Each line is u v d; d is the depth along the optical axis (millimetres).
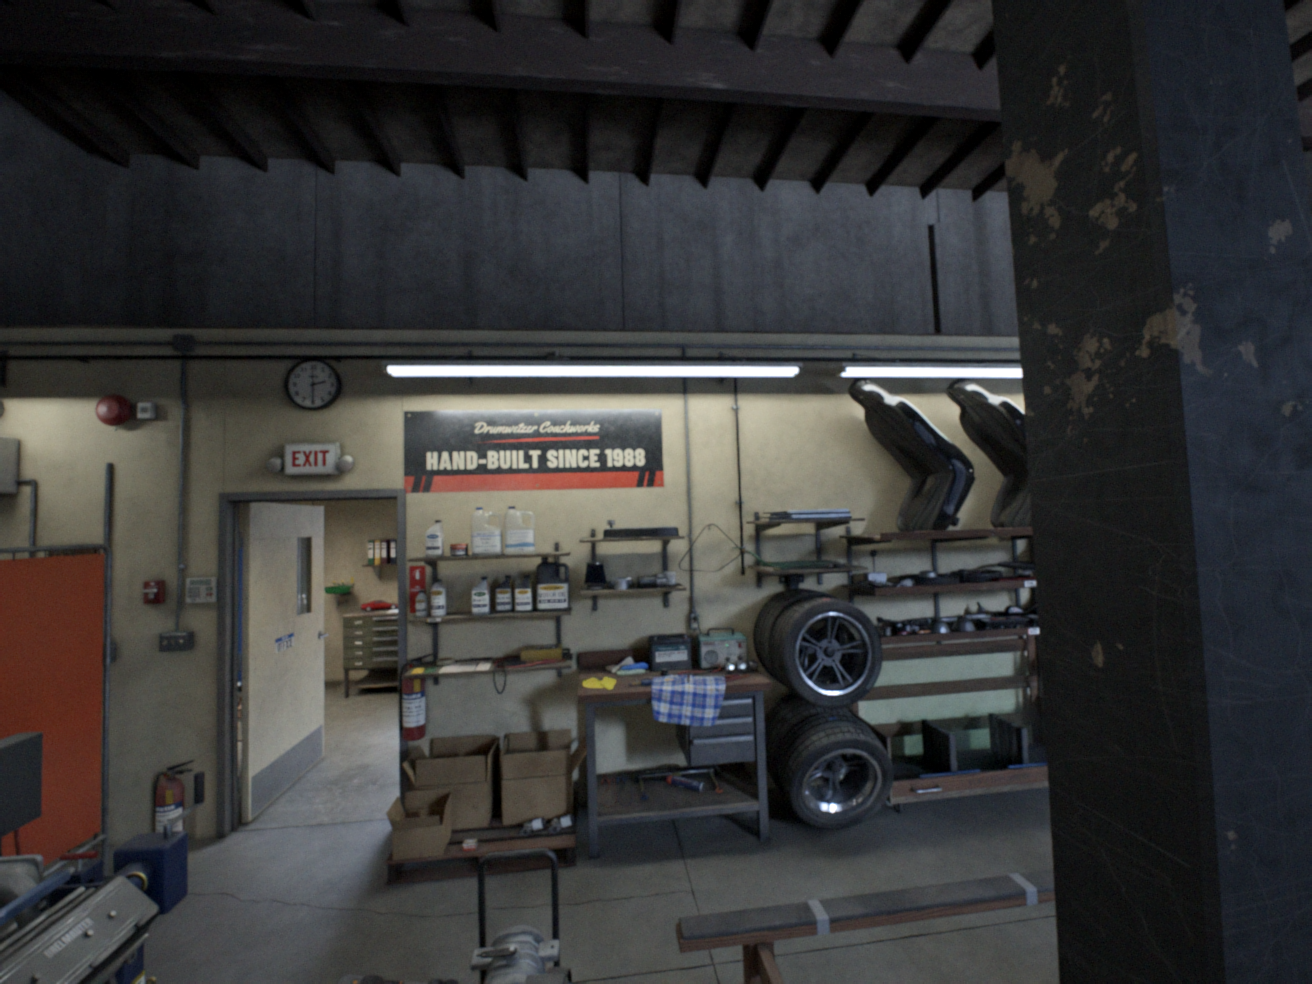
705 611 3759
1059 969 480
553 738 3520
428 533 3389
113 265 6651
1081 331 447
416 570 3544
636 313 7413
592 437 3736
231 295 6798
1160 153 387
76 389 3365
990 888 1996
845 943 2350
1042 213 482
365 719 5321
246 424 3474
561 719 3600
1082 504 451
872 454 3976
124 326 3420
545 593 3423
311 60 4852
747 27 5318
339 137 6635
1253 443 382
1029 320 500
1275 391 387
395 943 2425
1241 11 404
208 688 3355
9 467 3238
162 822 3119
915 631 3601
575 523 3688
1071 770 466
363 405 3568
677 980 2188
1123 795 419
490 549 3400
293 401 3476
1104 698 434
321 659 4459
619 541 3419
